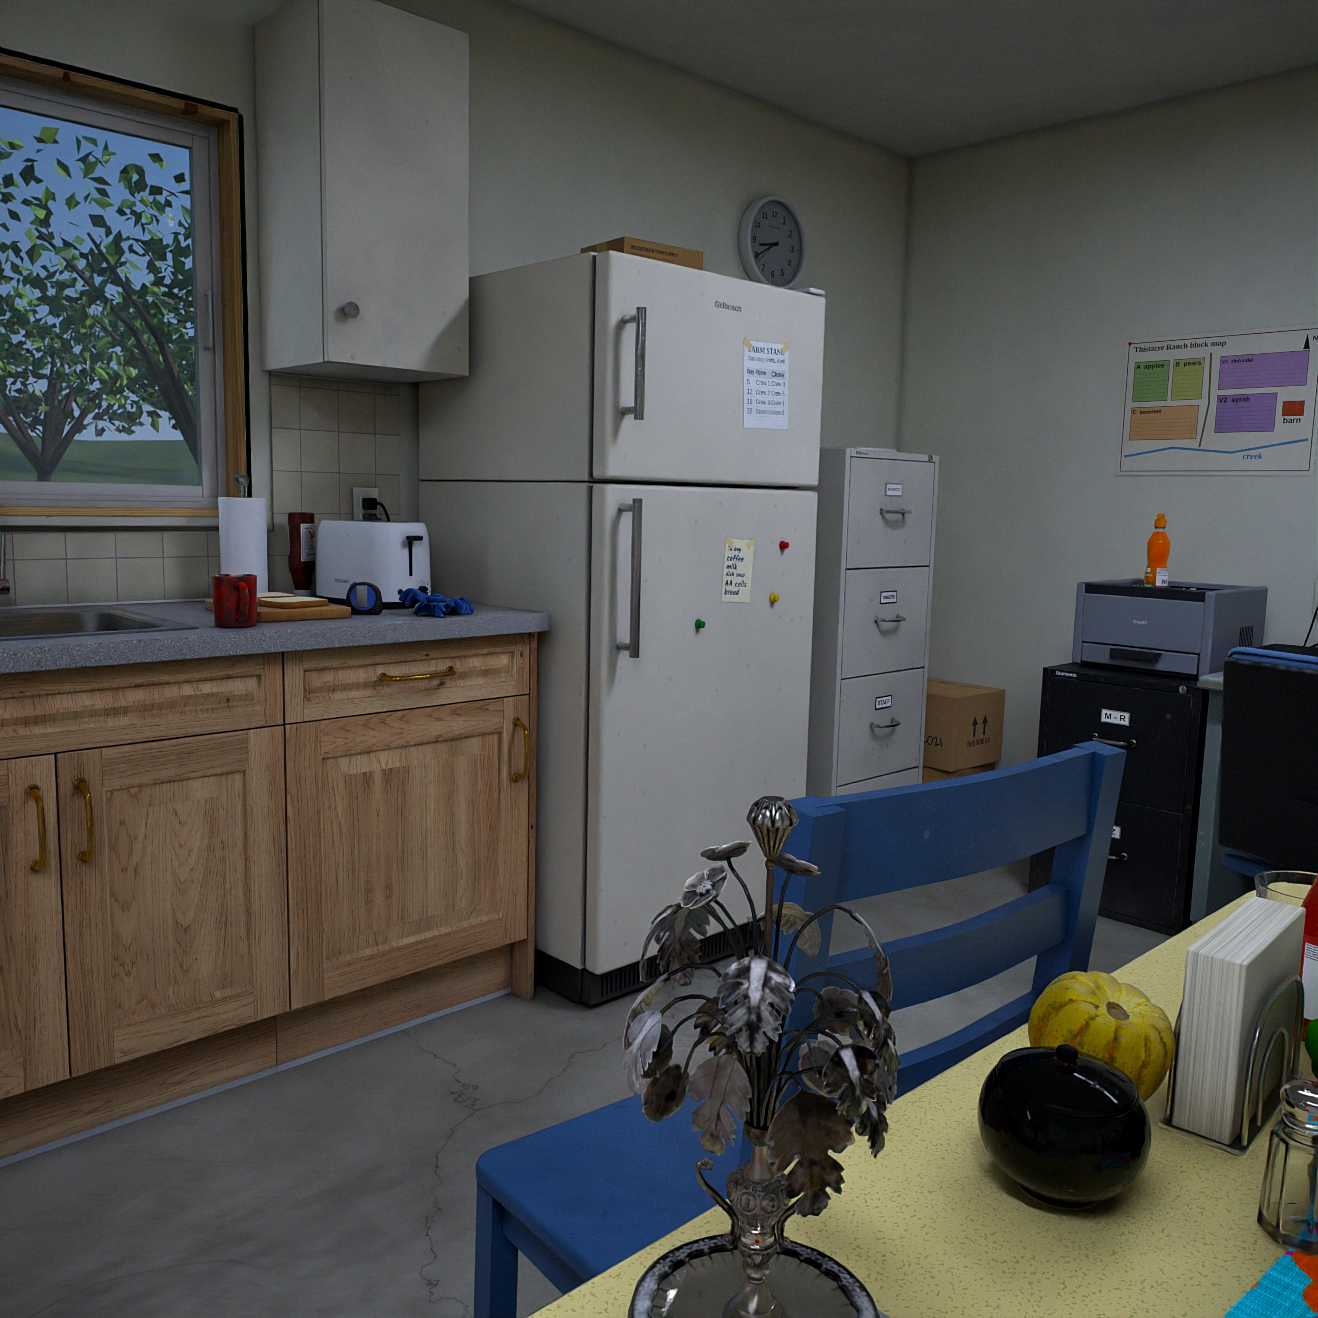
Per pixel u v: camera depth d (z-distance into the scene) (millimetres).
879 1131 497
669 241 3506
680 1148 1266
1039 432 4006
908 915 3285
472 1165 2009
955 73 3433
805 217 3923
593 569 2478
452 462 2837
